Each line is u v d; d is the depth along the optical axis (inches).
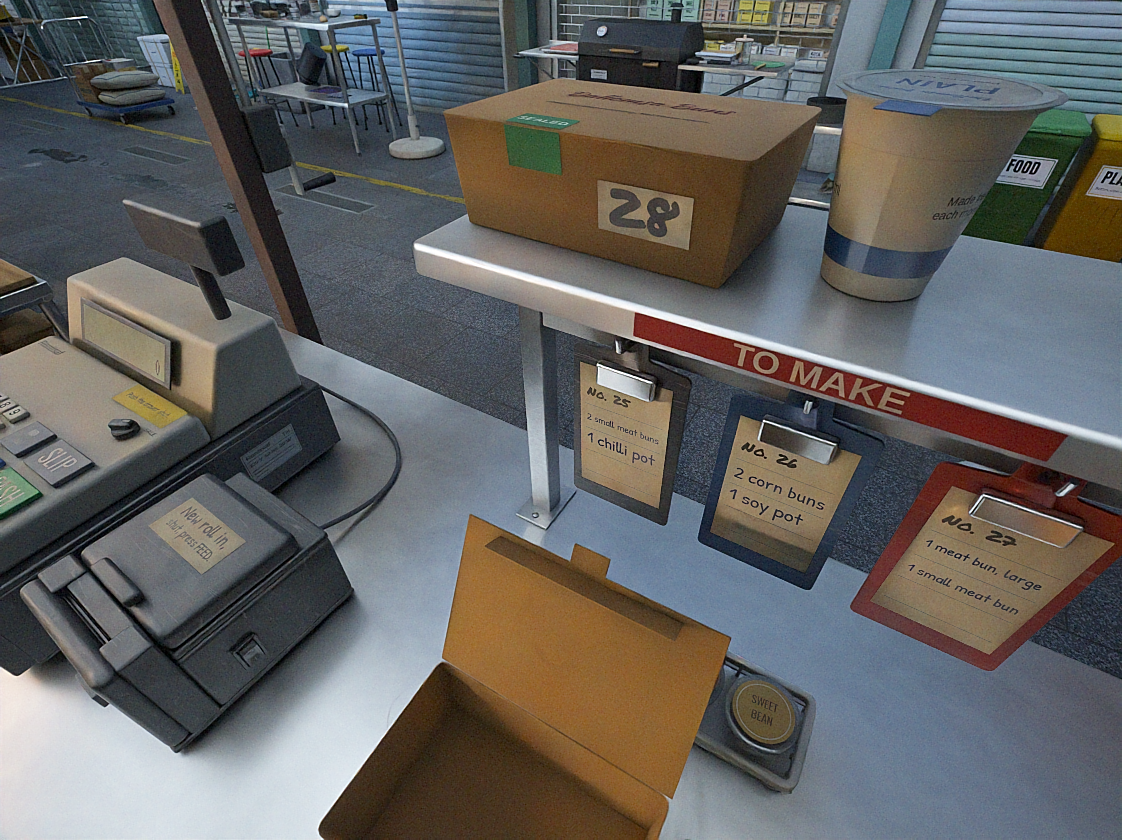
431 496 27.04
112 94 228.47
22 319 70.58
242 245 136.70
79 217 152.50
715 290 12.56
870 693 19.73
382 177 176.01
